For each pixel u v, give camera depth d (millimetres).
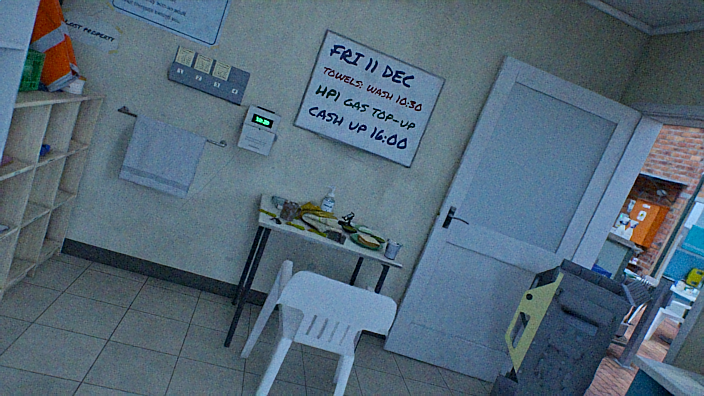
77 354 2112
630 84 3197
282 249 3116
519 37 3026
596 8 3061
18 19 1646
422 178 3152
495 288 3218
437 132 3092
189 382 2206
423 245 3272
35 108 2053
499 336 3299
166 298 2840
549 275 3091
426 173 3148
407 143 3063
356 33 2861
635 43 3162
